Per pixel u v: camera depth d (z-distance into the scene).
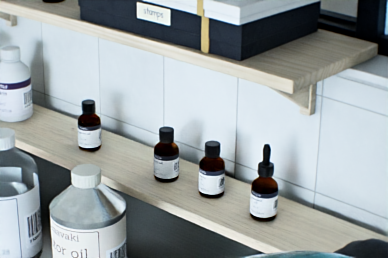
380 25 1.256
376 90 1.204
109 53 1.542
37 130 1.584
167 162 1.383
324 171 1.313
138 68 1.506
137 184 1.395
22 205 1.321
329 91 1.259
